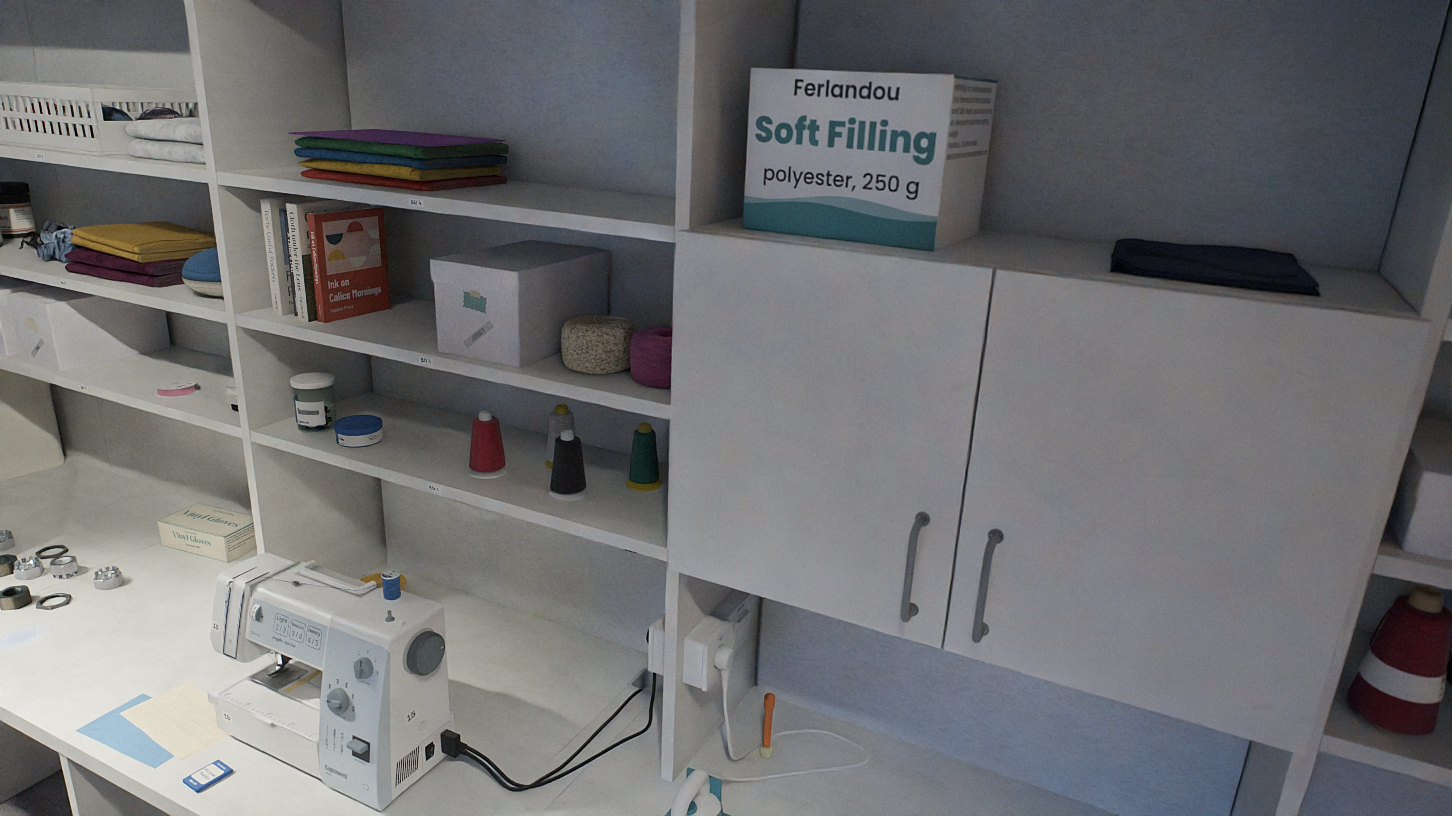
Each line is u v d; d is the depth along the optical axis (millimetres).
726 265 1200
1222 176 1195
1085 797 1517
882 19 1330
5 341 2124
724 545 1321
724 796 1498
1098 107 1237
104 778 1641
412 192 1459
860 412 1171
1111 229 1270
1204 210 1214
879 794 1518
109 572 2023
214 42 1572
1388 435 923
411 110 1755
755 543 1296
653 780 1525
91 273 1923
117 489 2463
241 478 2305
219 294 1776
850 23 1351
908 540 1190
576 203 1421
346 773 1430
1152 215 1243
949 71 1308
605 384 1402
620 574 1835
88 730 1575
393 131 1678
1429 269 901
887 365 1138
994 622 1167
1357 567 967
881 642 1610
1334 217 1153
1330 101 1124
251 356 1745
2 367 2113
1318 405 943
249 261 1705
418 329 1653
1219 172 1195
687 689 1505
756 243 1172
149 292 1824
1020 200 1313
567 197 1488
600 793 1492
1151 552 1057
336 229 1646
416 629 1419
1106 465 1053
